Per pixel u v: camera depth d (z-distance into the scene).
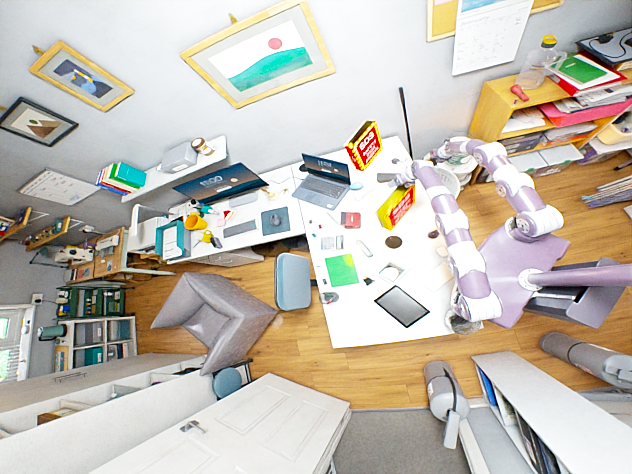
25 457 0.638
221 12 0.634
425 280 1.151
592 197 1.430
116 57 0.707
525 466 0.748
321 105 1.168
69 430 0.790
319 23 0.720
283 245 2.157
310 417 1.384
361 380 1.709
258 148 1.469
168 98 0.950
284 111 1.177
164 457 0.824
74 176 1.337
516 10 0.683
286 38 0.756
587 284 0.412
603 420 0.577
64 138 1.021
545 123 1.148
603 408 0.943
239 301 1.644
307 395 1.678
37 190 1.370
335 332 1.226
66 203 1.613
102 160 1.258
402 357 1.675
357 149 1.254
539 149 1.384
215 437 1.024
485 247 0.756
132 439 0.977
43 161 1.137
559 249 0.667
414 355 1.652
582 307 0.460
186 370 1.755
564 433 0.574
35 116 0.843
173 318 1.734
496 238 0.752
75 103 0.850
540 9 0.678
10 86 0.697
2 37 0.543
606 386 1.153
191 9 0.607
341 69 0.946
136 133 1.117
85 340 2.278
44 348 1.984
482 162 0.721
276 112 1.175
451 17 0.717
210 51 0.758
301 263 1.469
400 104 1.214
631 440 0.474
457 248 0.640
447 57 0.911
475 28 0.756
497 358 1.349
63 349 1.981
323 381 1.799
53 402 1.015
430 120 1.375
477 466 0.804
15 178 1.211
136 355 2.295
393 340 1.118
